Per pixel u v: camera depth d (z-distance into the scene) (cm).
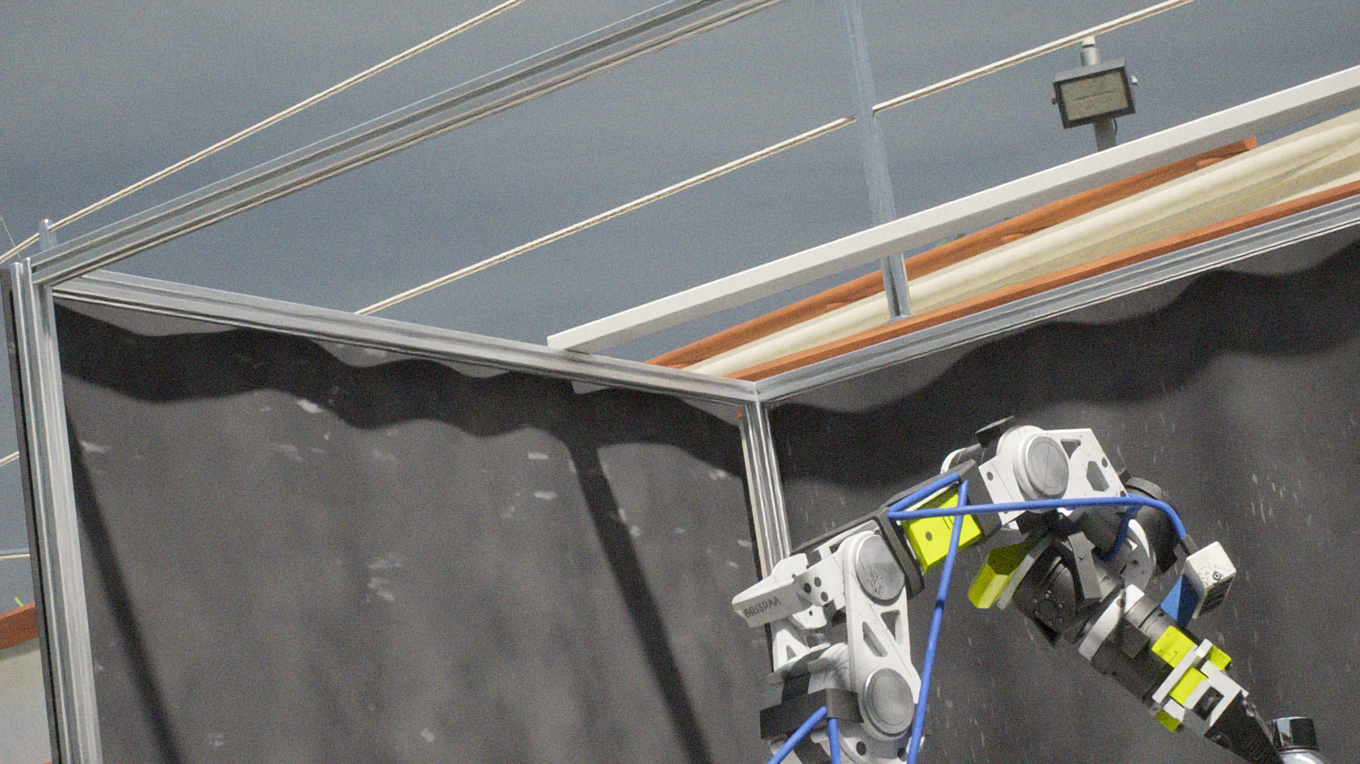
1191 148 234.6
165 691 222.0
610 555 269.0
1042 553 209.3
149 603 222.8
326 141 201.2
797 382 286.0
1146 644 207.0
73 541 213.1
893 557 195.4
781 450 289.4
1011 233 417.3
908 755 191.9
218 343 235.0
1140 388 268.8
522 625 256.4
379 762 238.1
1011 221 417.4
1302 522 258.5
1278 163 371.4
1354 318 257.7
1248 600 260.3
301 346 242.2
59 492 213.2
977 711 275.6
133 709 218.6
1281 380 261.0
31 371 215.7
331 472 241.5
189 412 230.9
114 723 216.5
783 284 255.6
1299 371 260.3
